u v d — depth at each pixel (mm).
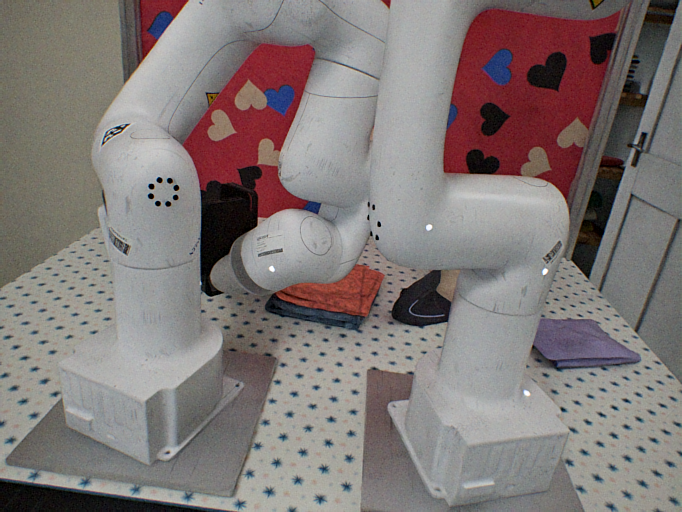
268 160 1072
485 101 992
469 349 443
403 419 533
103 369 450
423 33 310
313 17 414
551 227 393
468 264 394
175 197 410
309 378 605
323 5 414
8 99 1353
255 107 1030
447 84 322
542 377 657
